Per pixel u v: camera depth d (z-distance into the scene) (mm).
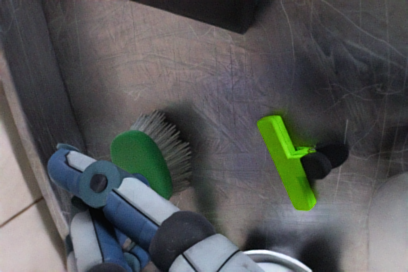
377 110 235
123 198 123
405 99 223
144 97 326
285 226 307
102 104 355
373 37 219
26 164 381
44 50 347
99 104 357
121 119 350
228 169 313
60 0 331
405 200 206
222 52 275
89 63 343
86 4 318
